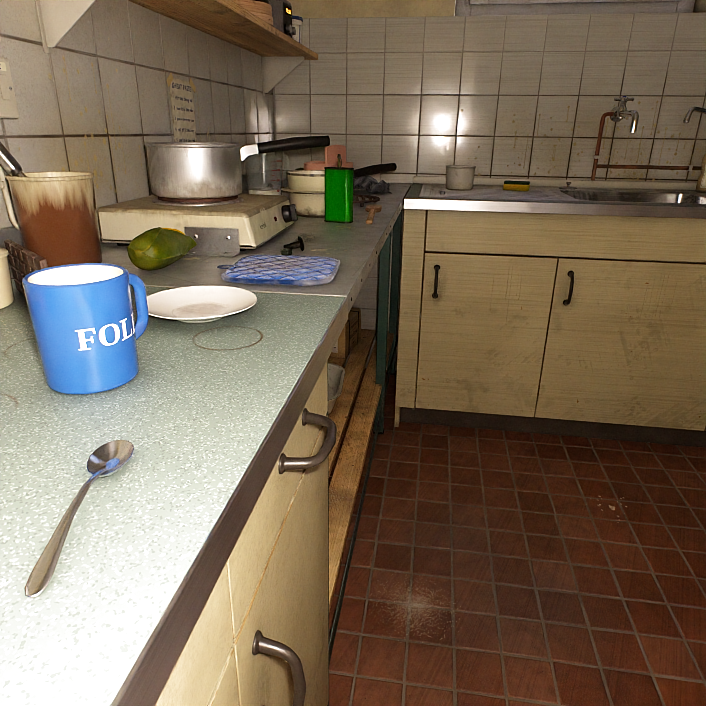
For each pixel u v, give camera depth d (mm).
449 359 2039
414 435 2140
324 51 2251
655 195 2118
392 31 2189
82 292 432
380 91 2274
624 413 2013
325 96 2312
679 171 2215
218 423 423
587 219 1794
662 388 1958
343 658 1234
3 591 268
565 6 2174
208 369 518
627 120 2178
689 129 2157
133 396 464
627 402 1996
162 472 362
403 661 1229
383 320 1978
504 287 1914
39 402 452
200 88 1642
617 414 2018
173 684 335
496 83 2200
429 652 1250
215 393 471
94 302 439
